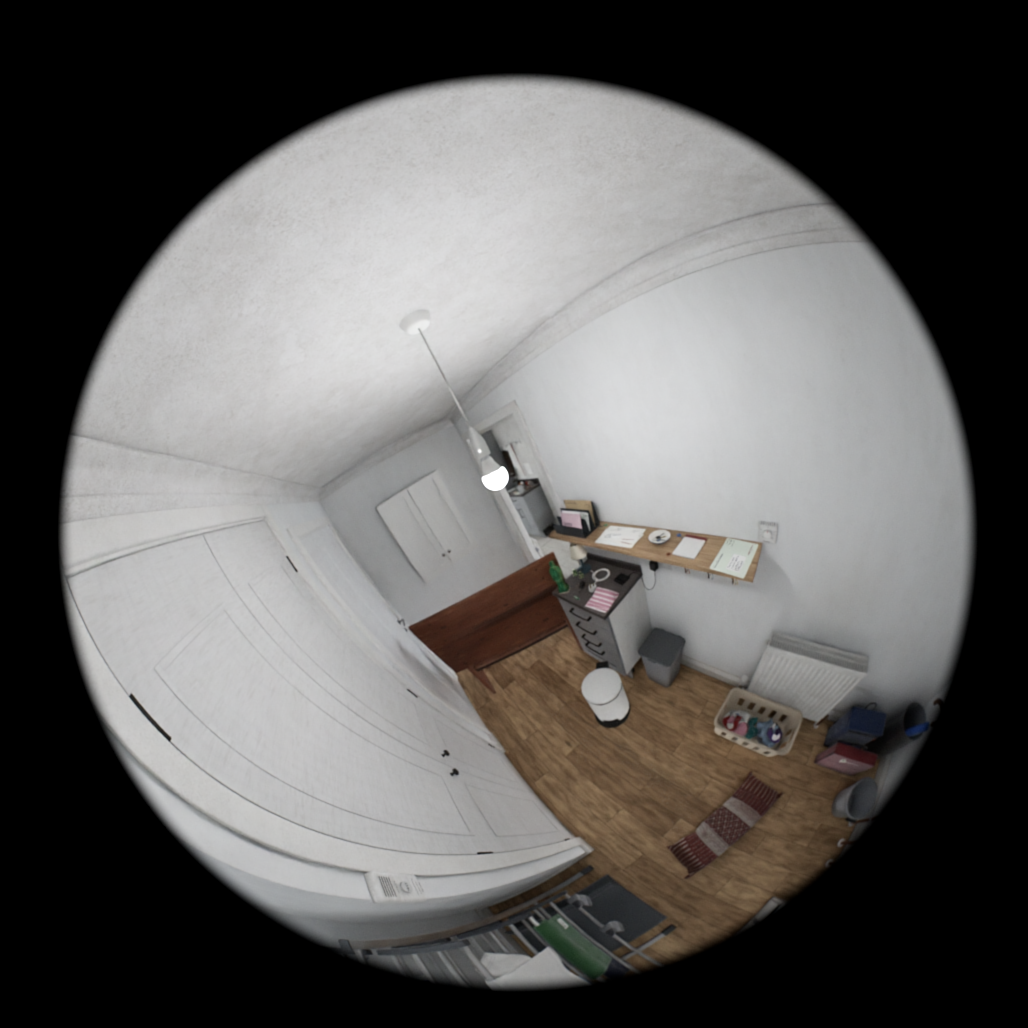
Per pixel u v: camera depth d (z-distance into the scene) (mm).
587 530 1397
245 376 221
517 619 1773
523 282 457
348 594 1242
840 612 403
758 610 811
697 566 807
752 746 642
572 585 1614
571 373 1000
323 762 274
